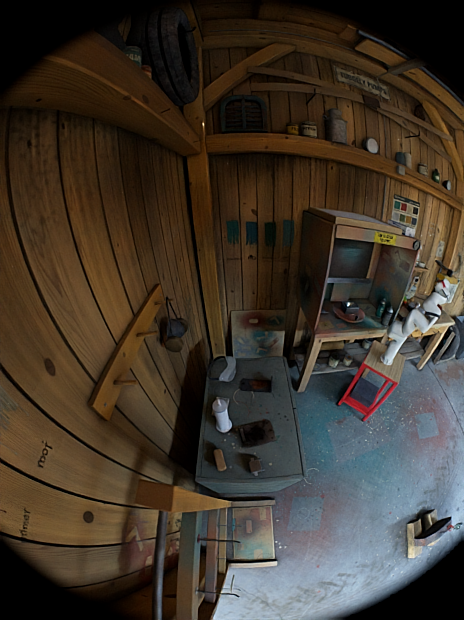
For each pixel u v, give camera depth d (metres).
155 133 0.517
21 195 0.157
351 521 0.763
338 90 0.604
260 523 0.918
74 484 0.223
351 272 1.529
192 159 1.081
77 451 0.274
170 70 0.314
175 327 0.798
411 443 1.138
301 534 0.786
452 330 1.512
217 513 0.539
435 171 0.828
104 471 0.335
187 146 0.822
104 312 0.462
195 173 1.146
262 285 1.837
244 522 0.935
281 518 0.936
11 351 0.175
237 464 0.673
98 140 0.304
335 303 1.616
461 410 1.105
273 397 0.935
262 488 0.815
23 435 0.156
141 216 0.645
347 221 0.936
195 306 1.589
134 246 0.613
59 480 0.190
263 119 0.930
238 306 1.982
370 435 1.369
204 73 0.687
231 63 0.619
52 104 0.098
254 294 1.897
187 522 0.279
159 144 0.689
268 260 1.687
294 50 0.447
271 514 0.973
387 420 1.438
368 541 0.537
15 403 0.161
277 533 0.830
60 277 0.299
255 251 1.642
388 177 1.095
